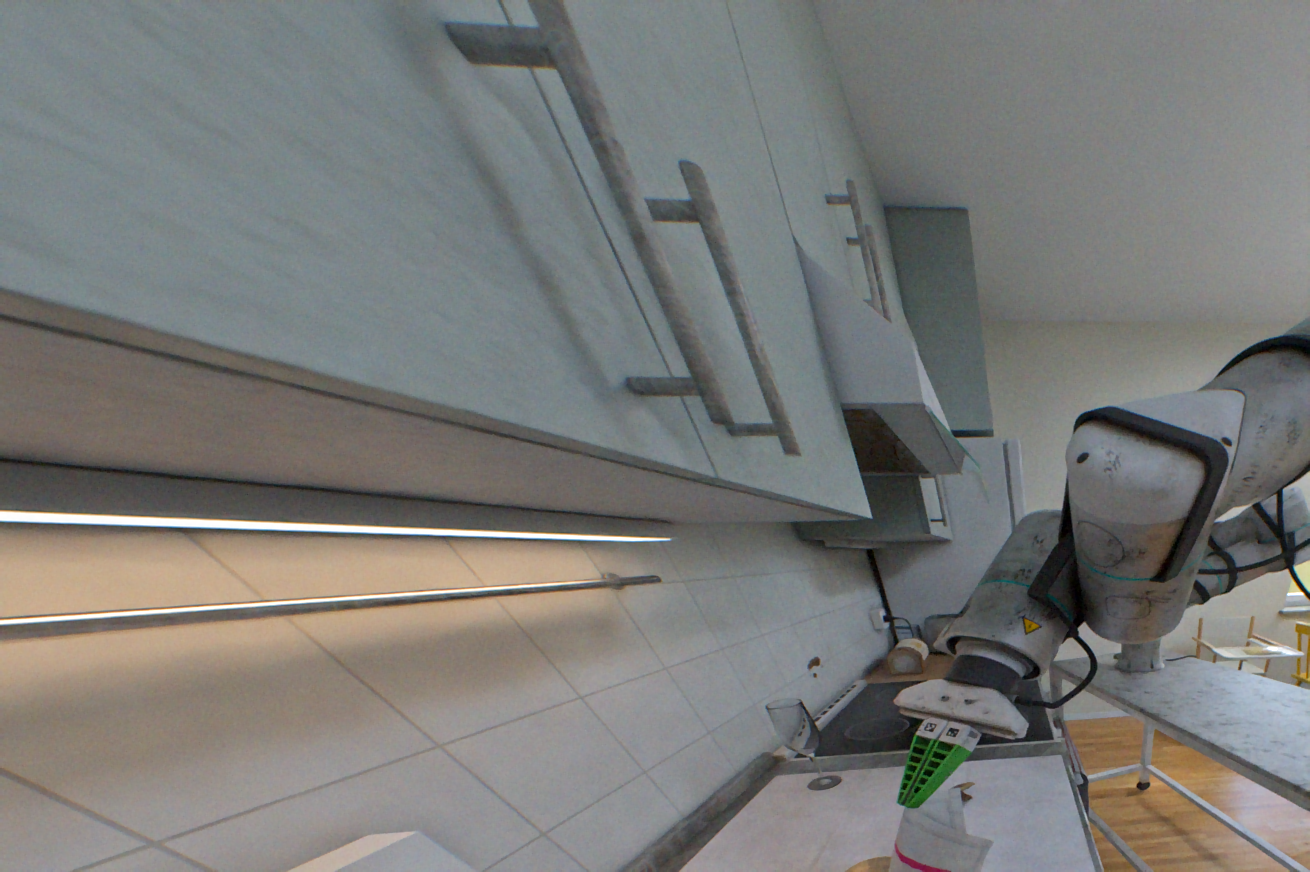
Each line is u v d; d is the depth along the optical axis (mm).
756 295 372
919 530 1151
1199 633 2505
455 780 395
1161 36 800
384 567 366
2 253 83
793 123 510
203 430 161
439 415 156
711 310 306
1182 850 1669
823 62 750
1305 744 822
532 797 454
